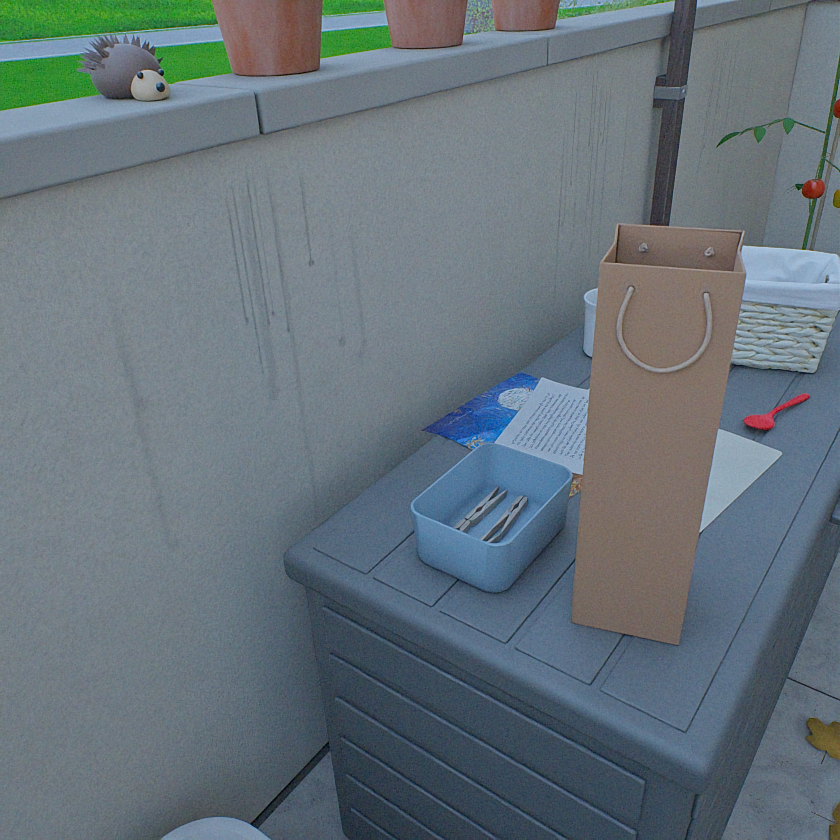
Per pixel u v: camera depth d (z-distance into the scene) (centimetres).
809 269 120.0
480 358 133.6
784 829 112.3
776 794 117.0
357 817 105.5
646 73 156.8
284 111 80.9
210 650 97.8
